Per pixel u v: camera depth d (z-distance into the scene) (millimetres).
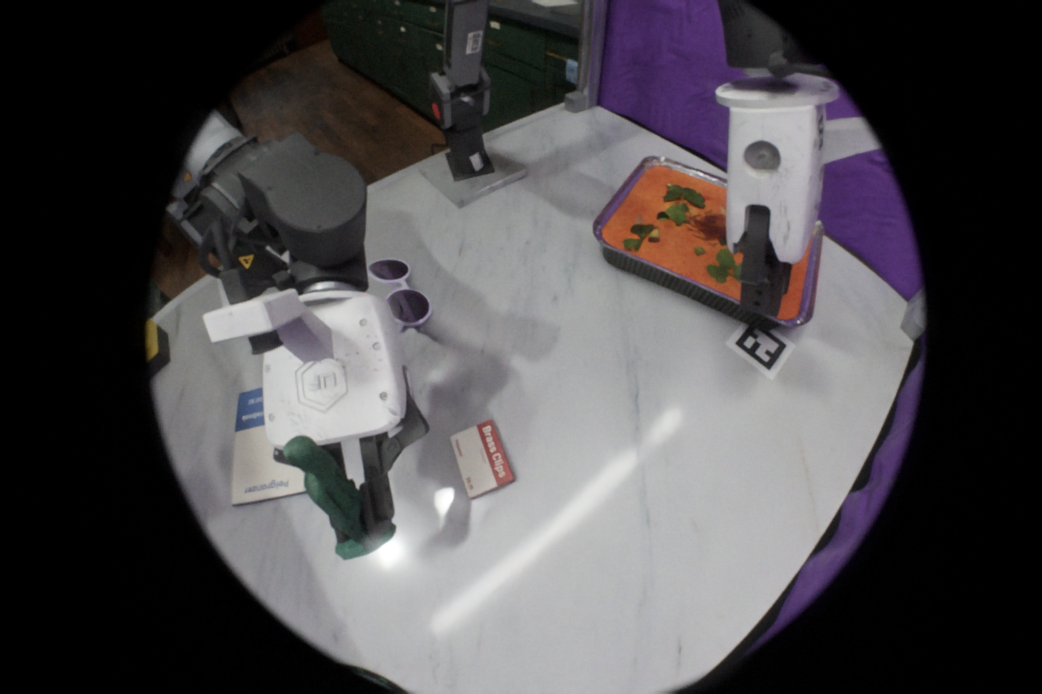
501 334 463
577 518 343
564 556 324
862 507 295
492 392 419
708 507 344
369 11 1976
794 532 323
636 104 740
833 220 539
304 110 2672
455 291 503
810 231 205
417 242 560
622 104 764
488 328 468
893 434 354
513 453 380
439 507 351
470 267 528
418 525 341
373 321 235
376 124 2416
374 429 219
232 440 385
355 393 222
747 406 401
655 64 640
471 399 414
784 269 264
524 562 322
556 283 508
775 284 249
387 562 321
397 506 351
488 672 269
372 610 296
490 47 1330
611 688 257
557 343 453
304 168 191
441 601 303
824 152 174
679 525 336
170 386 423
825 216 547
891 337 446
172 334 473
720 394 411
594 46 675
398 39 1847
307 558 319
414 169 678
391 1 1688
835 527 551
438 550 328
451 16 370
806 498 341
